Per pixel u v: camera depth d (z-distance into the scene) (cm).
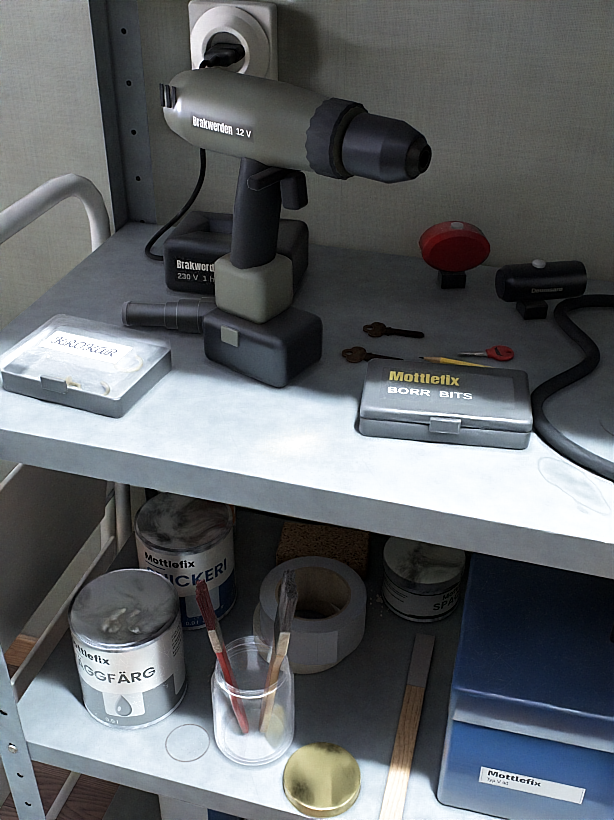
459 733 80.5
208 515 102.6
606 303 86.0
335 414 71.3
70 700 96.3
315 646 95.7
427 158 60.3
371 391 69.2
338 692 97.5
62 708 95.4
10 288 114.7
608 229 90.2
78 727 93.5
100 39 90.4
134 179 99.8
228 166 97.7
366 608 107.5
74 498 106.4
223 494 66.6
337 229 98.2
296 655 96.8
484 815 85.9
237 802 87.6
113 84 94.4
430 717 94.9
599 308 86.3
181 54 92.6
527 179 89.7
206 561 99.7
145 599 91.9
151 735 92.8
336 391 74.0
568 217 90.6
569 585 87.7
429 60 86.3
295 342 72.7
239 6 86.7
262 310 72.2
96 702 92.3
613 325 83.6
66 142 101.6
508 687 77.6
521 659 80.1
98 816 134.2
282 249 83.6
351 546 112.0
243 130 63.9
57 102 99.3
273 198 68.4
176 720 94.3
